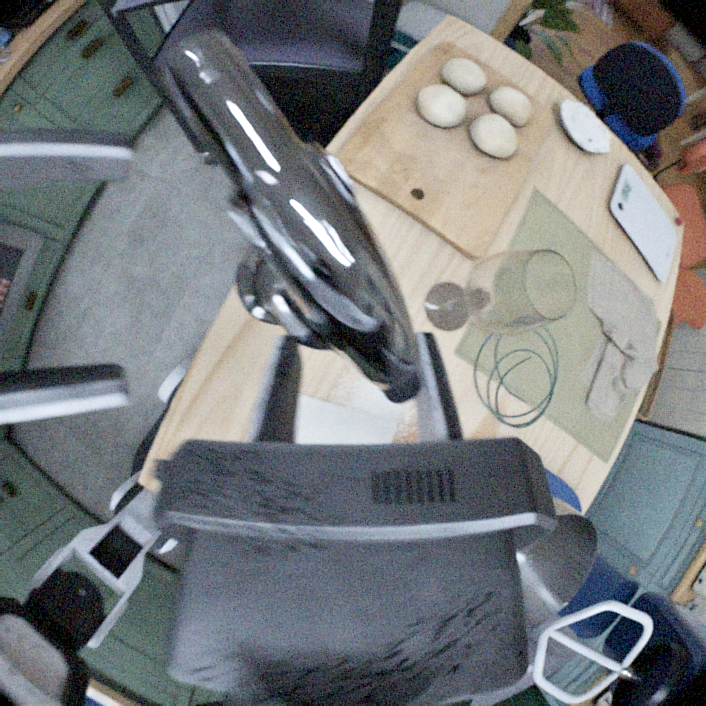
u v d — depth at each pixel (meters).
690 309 0.965
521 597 0.054
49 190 0.869
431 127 0.415
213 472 0.078
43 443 1.267
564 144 0.452
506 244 0.454
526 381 0.468
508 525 0.065
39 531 0.905
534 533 0.073
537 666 0.178
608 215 0.466
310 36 0.620
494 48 0.431
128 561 0.549
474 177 0.425
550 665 0.773
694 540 0.682
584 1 1.270
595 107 0.970
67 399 0.070
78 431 1.282
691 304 0.959
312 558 0.065
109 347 1.275
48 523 0.982
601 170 0.461
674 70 0.442
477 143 0.408
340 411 0.449
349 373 0.449
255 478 0.076
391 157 0.415
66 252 1.222
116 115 0.947
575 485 0.491
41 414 0.065
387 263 0.084
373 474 0.076
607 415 0.483
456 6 0.900
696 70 1.465
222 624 0.053
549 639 0.791
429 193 0.422
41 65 0.451
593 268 0.466
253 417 0.104
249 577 0.062
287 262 0.075
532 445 0.477
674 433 1.062
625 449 1.337
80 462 1.290
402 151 0.415
